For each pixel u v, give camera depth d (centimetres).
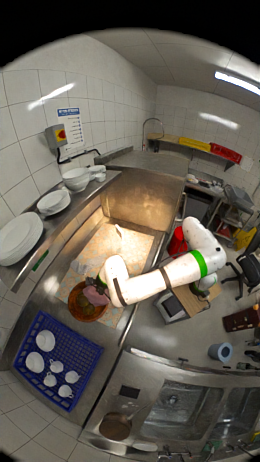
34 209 56.3
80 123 53.4
